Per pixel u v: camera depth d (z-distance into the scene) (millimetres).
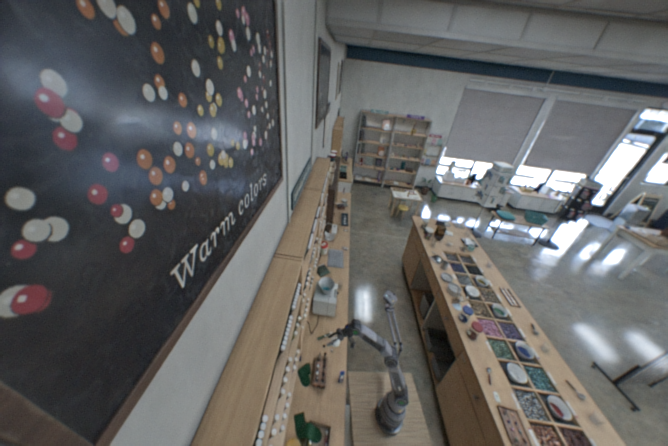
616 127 5677
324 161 2169
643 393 2671
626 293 4077
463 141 6216
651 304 3912
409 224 5244
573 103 5521
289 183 1154
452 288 2361
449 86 5571
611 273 4516
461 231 3386
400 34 1926
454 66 5359
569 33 1724
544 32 1736
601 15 1651
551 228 5810
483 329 1887
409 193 5315
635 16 1596
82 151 227
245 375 633
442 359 2577
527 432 1454
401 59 5398
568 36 1733
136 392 321
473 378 1794
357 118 6164
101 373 272
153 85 300
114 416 293
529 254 4759
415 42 2238
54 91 201
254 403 584
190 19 353
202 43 387
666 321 3630
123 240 282
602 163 6094
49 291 213
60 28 200
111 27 242
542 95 5467
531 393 1685
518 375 1767
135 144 284
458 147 6307
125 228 283
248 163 626
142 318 324
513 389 1670
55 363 224
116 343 288
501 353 1908
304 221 1293
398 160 6615
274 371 841
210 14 399
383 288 3578
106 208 257
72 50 211
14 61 175
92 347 258
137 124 284
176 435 458
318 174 1888
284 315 797
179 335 402
